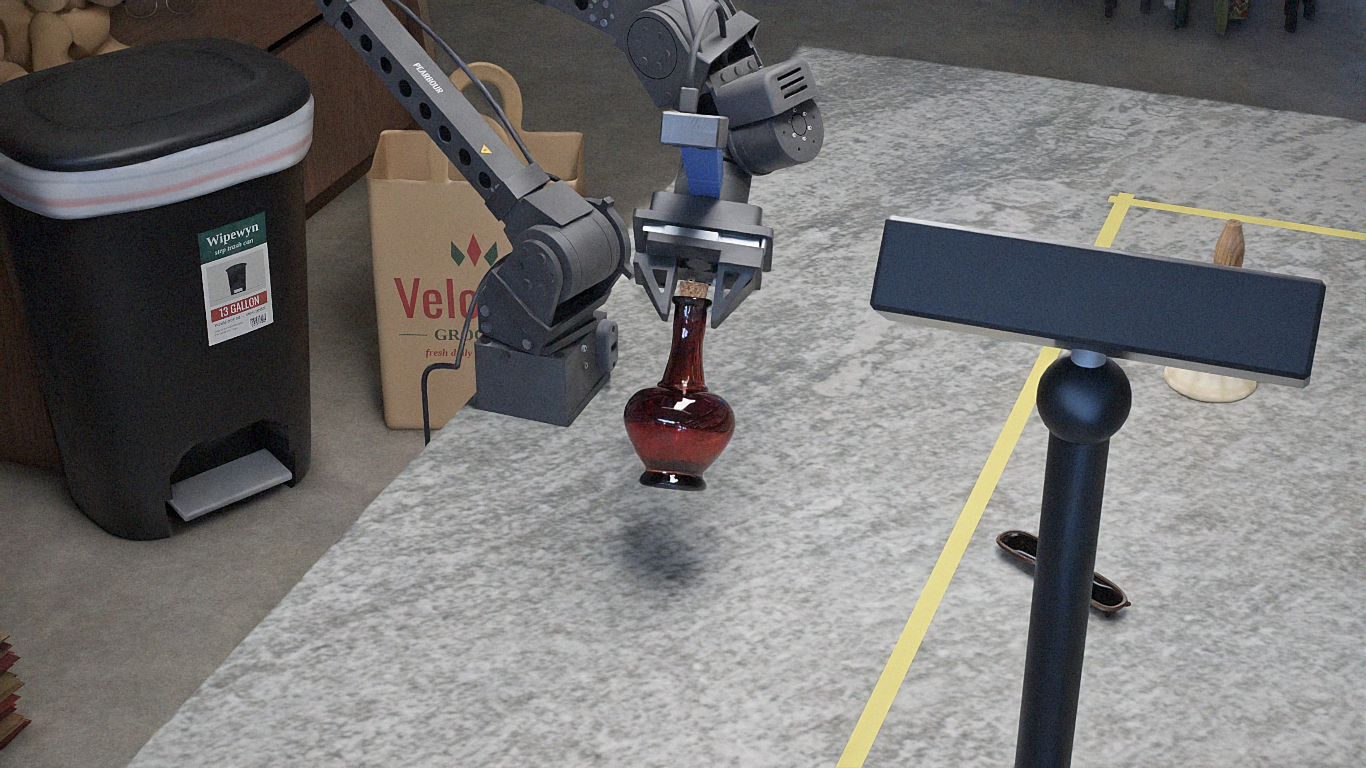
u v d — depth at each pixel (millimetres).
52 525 3053
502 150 1785
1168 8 5002
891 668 1523
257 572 2951
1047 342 601
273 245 2913
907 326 1982
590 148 4260
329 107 3860
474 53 4727
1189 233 2161
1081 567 634
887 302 602
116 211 2719
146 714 2675
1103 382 602
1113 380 603
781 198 2233
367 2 1809
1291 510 1707
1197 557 1648
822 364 1917
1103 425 604
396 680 1509
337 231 3917
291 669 1520
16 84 2853
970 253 597
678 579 1620
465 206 3092
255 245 2887
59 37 3297
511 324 1792
